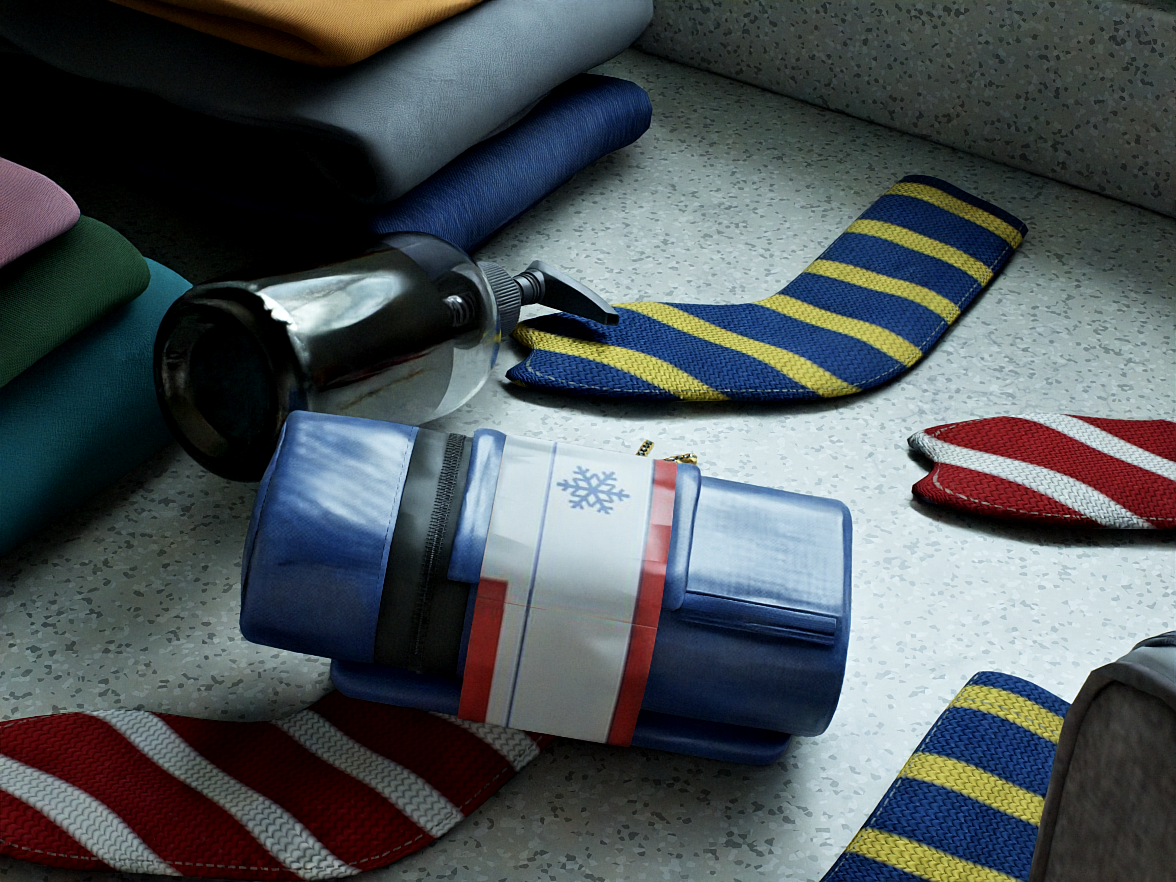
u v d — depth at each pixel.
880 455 0.814
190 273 0.905
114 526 0.771
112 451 0.763
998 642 0.732
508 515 0.660
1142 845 0.440
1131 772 0.438
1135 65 0.930
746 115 1.024
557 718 0.671
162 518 0.775
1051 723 0.681
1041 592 0.753
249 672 0.713
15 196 0.756
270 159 0.913
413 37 0.866
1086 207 0.963
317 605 0.648
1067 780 0.462
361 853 0.641
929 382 0.853
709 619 0.648
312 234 0.886
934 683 0.715
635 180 0.974
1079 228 0.949
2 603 0.737
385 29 0.838
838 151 0.999
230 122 0.911
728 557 0.663
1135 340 0.879
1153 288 0.911
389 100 0.834
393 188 0.836
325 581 0.646
